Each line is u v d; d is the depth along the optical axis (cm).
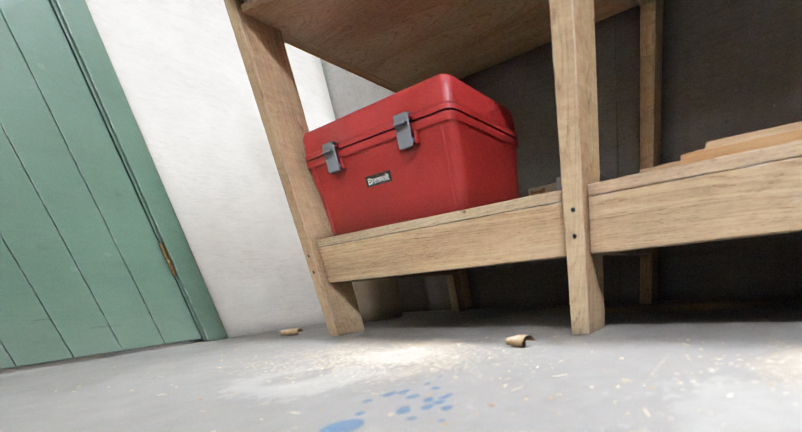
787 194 48.9
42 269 89.3
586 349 55.3
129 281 102.1
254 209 126.0
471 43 93.2
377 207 83.8
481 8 81.4
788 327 57.8
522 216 66.6
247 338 116.2
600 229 61.3
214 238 117.3
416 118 70.3
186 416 40.2
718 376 37.2
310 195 91.6
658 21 87.5
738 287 105.7
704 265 107.5
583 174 58.2
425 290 159.0
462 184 72.7
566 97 54.6
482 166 76.4
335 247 91.4
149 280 105.5
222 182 117.8
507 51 97.8
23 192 86.0
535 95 110.9
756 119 90.6
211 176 115.3
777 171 48.5
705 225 54.4
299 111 87.6
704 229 54.6
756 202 50.7
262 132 125.9
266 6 75.4
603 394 35.0
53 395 57.4
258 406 41.4
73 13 89.1
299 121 87.8
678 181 53.9
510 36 91.8
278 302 135.2
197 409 42.5
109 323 99.6
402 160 75.8
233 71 117.6
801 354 42.3
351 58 94.8
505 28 88.7
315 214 93.0
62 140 90.1
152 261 105.6
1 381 75.7
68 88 90.2
